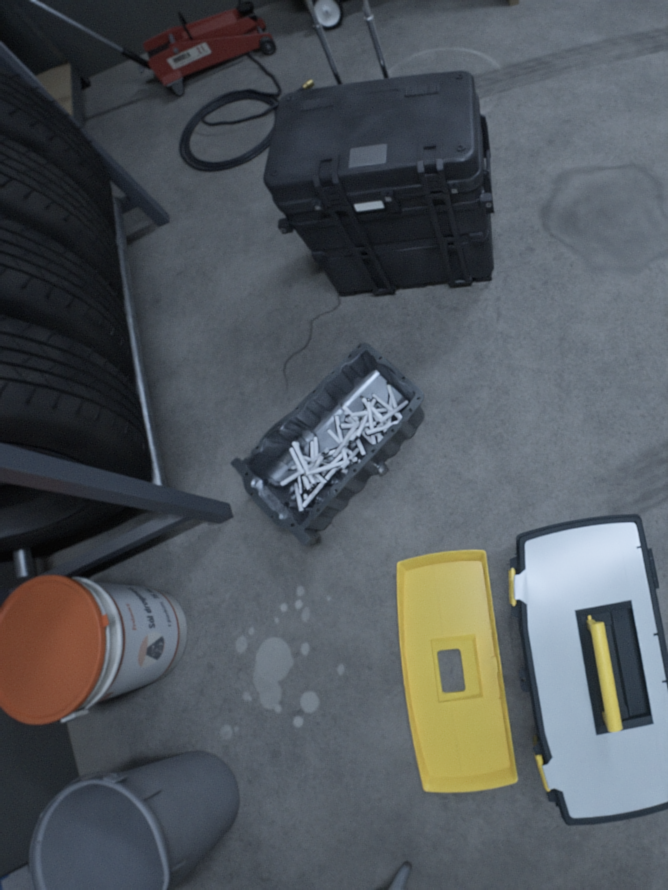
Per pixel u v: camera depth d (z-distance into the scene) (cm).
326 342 113.2
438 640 95.4
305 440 103.7
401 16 146.9
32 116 75.0
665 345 112.5
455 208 89.8
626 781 68.3
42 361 60.8
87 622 72.5
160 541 101.1
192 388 110.6
